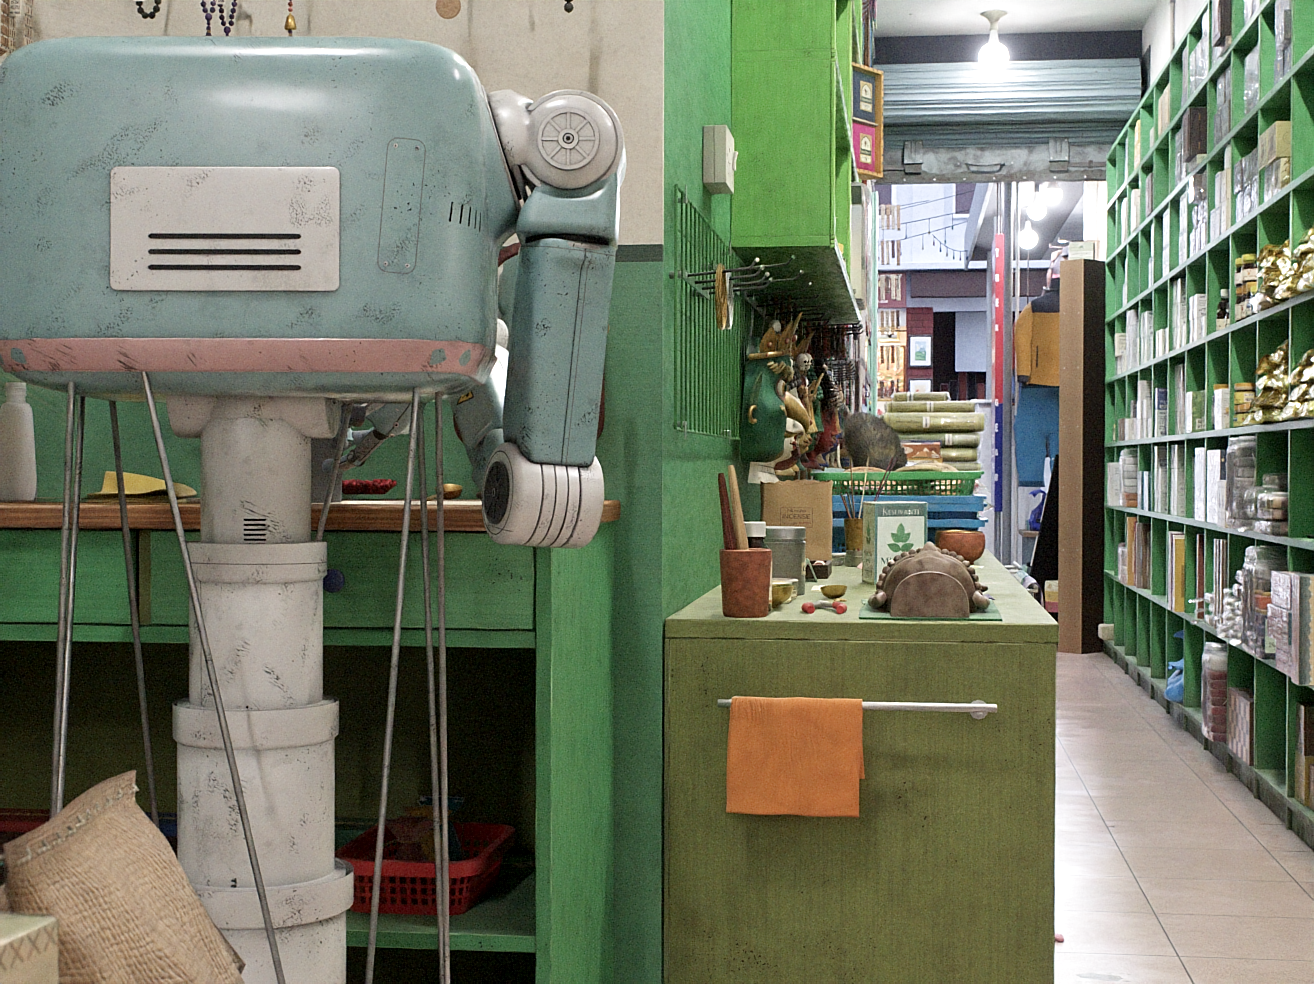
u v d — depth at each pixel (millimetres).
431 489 2454
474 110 1626
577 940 2160
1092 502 9160
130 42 1612
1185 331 6679
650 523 2418
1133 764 5753
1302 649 4322
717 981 2426
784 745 2346
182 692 2491
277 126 1598
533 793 2432
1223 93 5815
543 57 2426
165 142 1598
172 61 1603
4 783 2526
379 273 1599
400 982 2459
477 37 2437
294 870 1678
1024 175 9733
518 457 1706
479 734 2440
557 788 2033
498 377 1875
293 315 1598
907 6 9206
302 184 1596
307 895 1667
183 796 1689
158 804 2498
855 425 4647
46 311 1599
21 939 778
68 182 1598
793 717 2347
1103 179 9664
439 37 2444
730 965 2424
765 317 3856
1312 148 4687
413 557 2019
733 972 2423
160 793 2497
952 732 2383
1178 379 6829
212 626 1676
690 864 2429
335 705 1720
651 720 2421
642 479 2418
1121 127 9667
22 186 1602
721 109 3157
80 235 1598
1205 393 6130
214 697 1587
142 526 2044
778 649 2410
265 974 1656
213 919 1647
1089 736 6348
